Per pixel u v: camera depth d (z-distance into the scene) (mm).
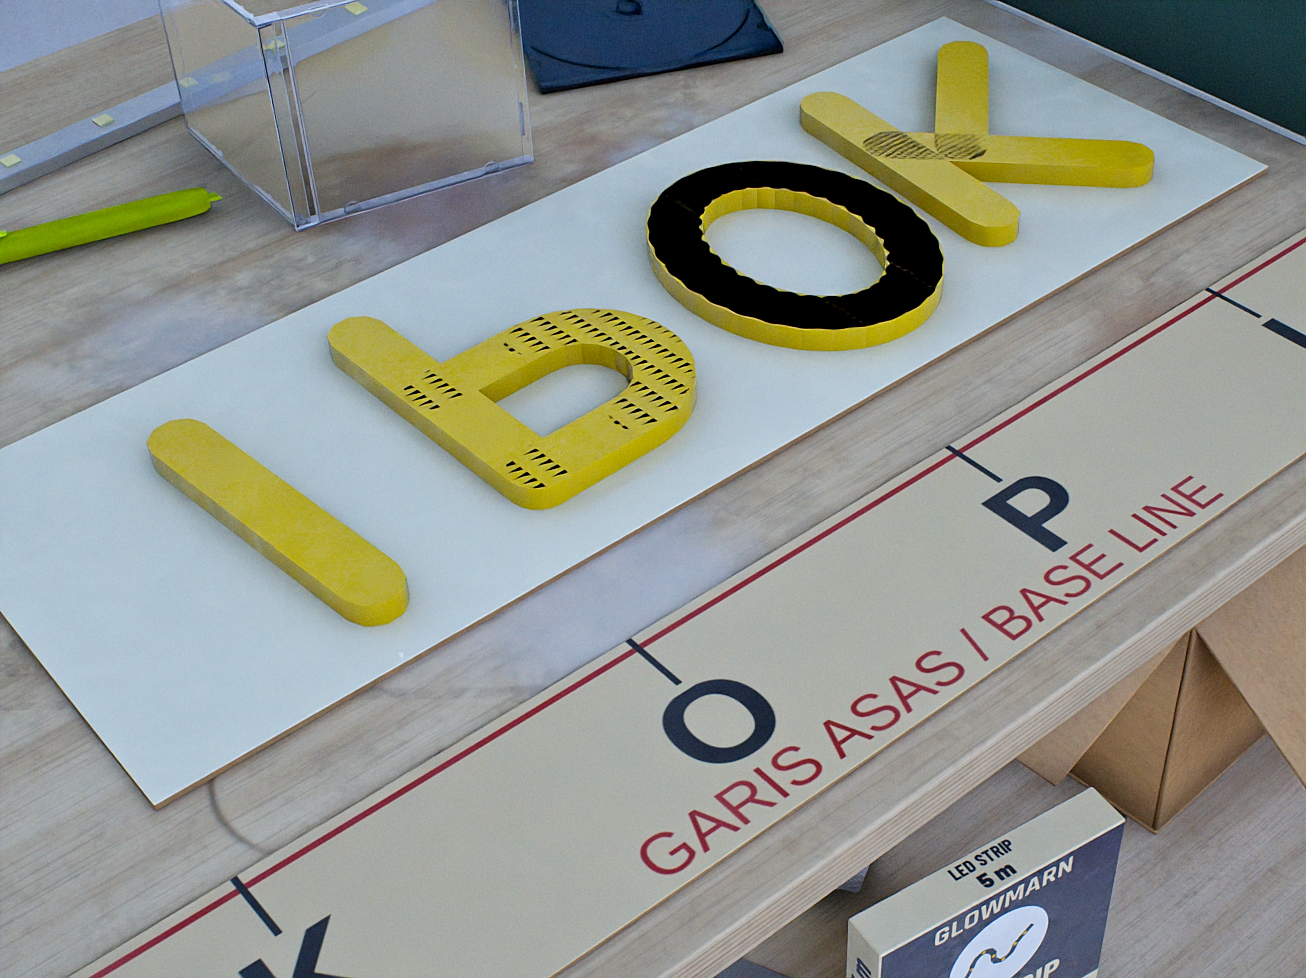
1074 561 647
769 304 752
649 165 856
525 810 575
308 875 560
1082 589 637
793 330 740
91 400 747
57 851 574
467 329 766
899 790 577
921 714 597
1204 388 716
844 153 853
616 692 611
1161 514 663
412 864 561
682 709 604
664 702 607
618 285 785
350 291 791
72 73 959
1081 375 726
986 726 595
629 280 787
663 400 708
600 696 610
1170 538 654
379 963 535
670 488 685
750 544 665
